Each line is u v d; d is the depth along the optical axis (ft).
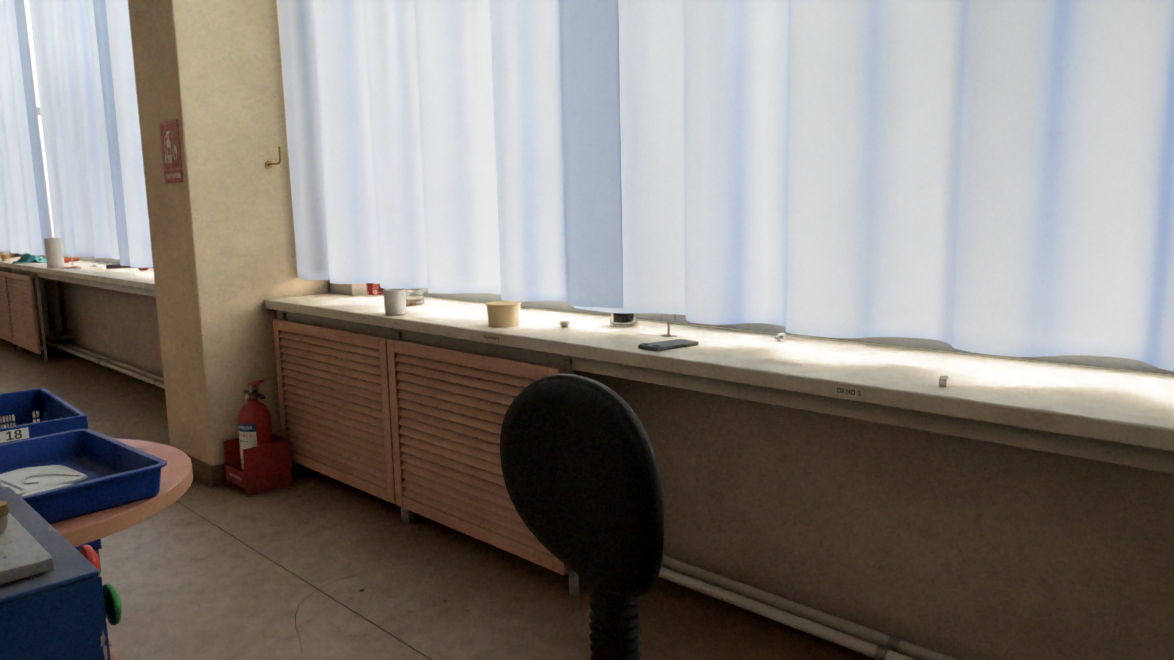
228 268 11.708
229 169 11.595
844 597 7.196
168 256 12.018
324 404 11.252
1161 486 5.456
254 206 11.888
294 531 10.119
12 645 2.286
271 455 11.588
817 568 7.350
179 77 11.036
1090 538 5.789
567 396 3.975
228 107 11.510
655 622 7.736
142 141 12.201
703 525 8.198
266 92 11.862
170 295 12.147
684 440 8.239
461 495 9.248
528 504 4.328
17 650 2.295
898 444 6.688
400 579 8.746
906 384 5.680
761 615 7.328
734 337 7.812
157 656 7.324
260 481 11.510
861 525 7.002
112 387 18.800
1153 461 4.713
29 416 6.586
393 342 9.807
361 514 10.637
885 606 6.936
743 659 7.080
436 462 9.488
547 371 7.965
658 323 8.830
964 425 5.430
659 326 8.612
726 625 7.654
